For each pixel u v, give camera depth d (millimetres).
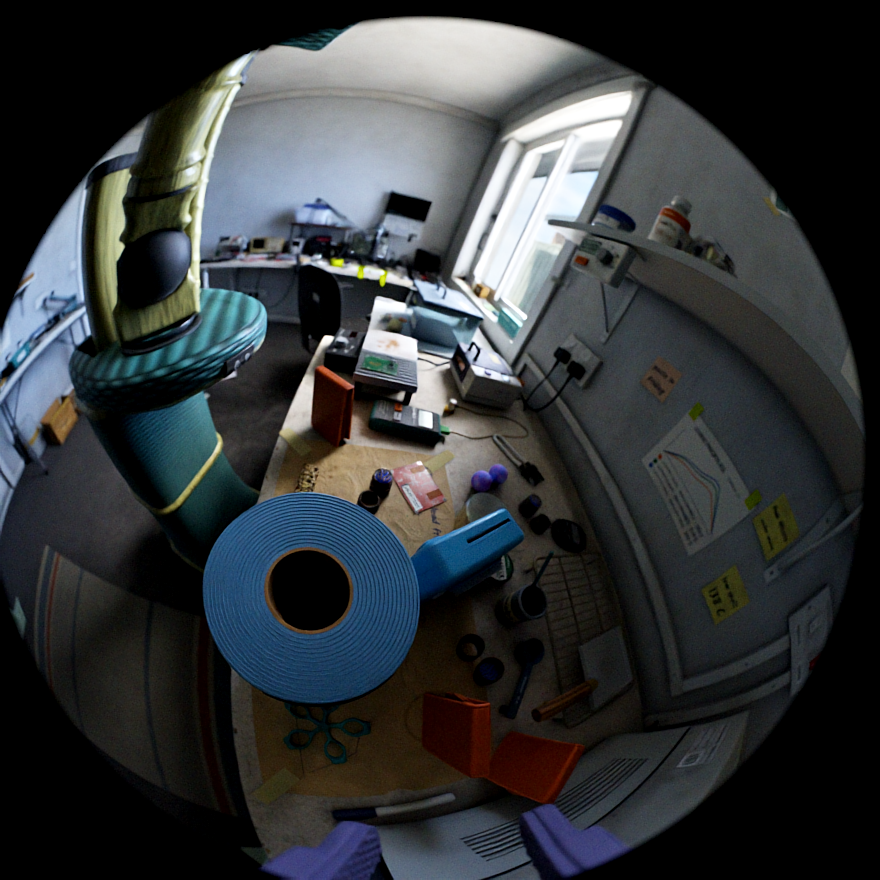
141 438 290
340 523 141
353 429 458
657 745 93
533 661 266
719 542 225
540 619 324
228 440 1199
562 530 432
